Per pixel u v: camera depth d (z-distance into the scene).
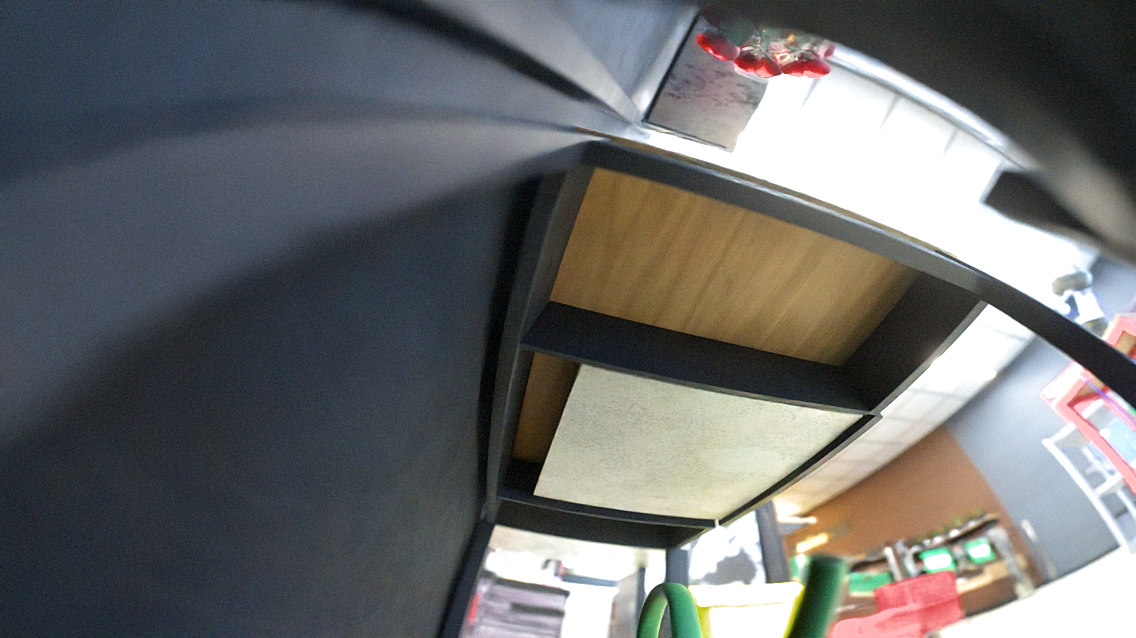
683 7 0.055
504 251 0.346
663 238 0.438
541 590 1.665
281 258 0.089
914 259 0.324
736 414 0.467
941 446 3.897
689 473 0.557
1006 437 3.098
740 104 0.731
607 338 0.441
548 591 1.673
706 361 0.459
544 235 0.312
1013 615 0.835
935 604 1.097
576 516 0.808
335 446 0.142
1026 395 3.113
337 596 0.111
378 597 0.172
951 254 0.445
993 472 2.998
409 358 0.217
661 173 0.284
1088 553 1.297
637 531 0.813
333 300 0.125
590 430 0.488
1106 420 0.878
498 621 1.328
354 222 0.070
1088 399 0.765
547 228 0.308
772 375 0.471
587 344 0.416
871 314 0.499
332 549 0.125
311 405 0.121
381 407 0.191
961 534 2.815
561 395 0.588
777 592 0.772
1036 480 2.444
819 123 2.239
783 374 0.482
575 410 0.464
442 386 0.298
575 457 0.531
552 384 0.574
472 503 0.598
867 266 0.457
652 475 0.561
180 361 0.051
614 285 0.473
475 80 0.153
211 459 0.058
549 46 0.143
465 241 0.246
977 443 3.423
